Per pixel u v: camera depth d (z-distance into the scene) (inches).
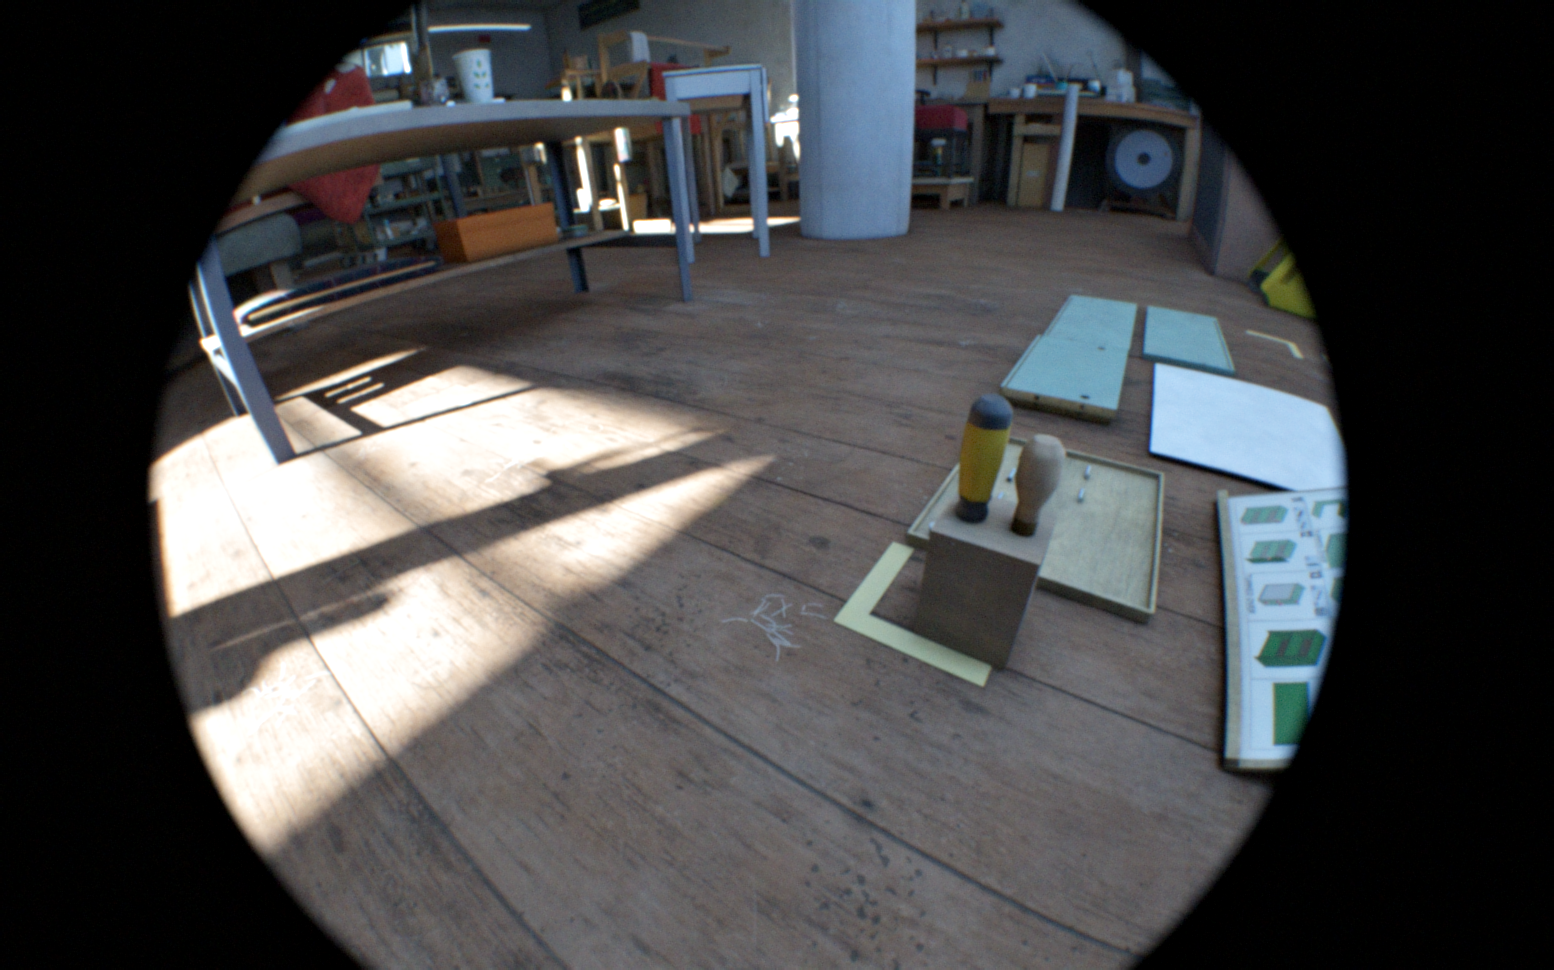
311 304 42.09
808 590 20.74
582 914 11.70
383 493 29.96
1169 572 19.77
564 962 10.79
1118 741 14.24
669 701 16.89
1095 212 151.30
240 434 41.80
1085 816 12.60
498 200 208.00
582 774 14.89
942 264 76.89
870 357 43.20
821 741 15.32
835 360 43.13
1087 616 18.37
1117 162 144.15
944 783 13.89
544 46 268.00
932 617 17.52
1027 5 146.41
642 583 21.77
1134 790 12.94
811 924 11.30
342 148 33.99
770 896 11.90
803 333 50.25
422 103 156.74
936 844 12.55
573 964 10.74
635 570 22.51
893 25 84.15
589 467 30.63
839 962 10.57
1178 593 18.77
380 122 32.15
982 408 14.04
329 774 14.85
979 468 14.79
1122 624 17.87
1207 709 14.56
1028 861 11.89
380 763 15.24
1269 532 19.47
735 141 238.87
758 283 72.20
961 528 15.79
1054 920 10.67
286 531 27.26
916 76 181.60
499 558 23.87
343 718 16.69
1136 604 18.29
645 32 233.93
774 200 238.22
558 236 65.45
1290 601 16.02
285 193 75.52
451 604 21.44
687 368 44.05
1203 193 92.45
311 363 60.23
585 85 235.19
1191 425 29.10
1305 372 37.34
